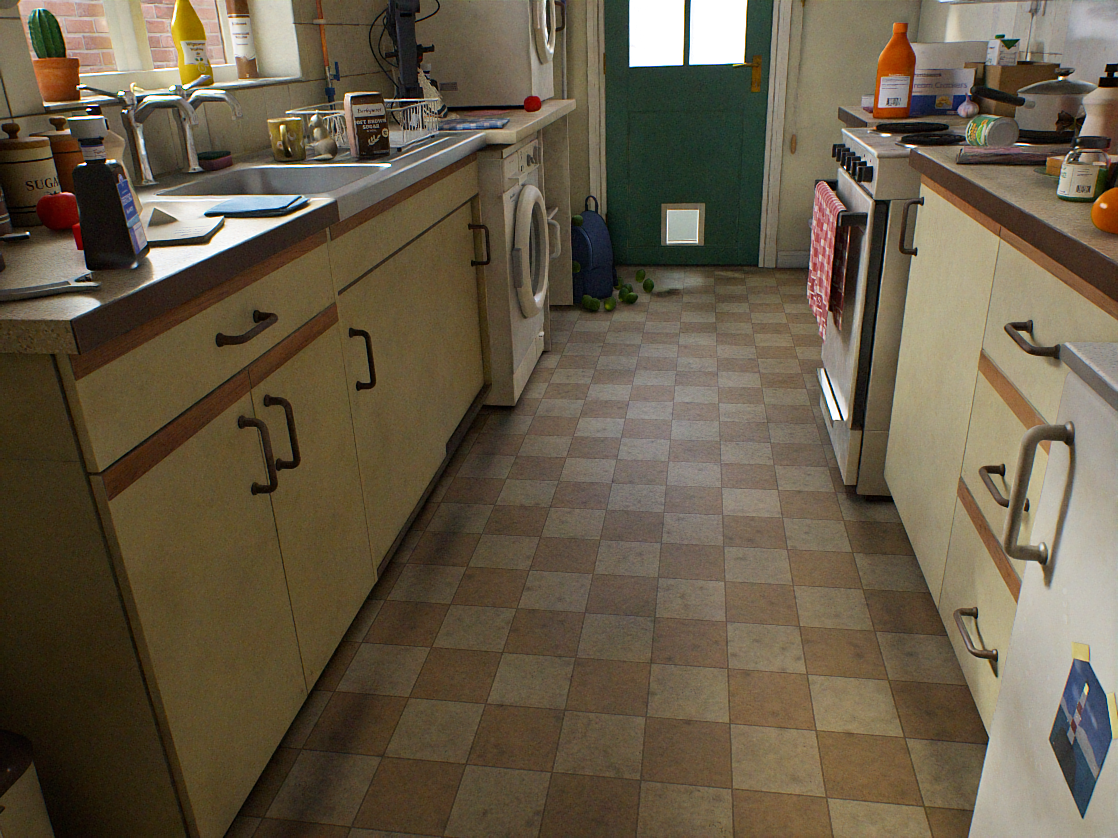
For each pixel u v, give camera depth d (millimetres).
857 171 2029
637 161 4544
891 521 2222
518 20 3197
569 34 4336
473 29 3233
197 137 2031
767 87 4298
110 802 1217
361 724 1624
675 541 2170
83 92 1842
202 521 1202
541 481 2489
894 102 2478
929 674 1695
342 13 2820
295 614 1495
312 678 1571
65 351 914
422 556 2148
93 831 1248
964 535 1560
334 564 1653
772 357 3361
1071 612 912
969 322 1568
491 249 2752
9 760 1040
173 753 1160
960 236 1637
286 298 1429
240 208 1427
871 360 2161
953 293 1671
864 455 2251
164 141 1907
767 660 1749
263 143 2337
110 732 1160
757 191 4502
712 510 2304
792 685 1680
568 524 2264
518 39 3223
